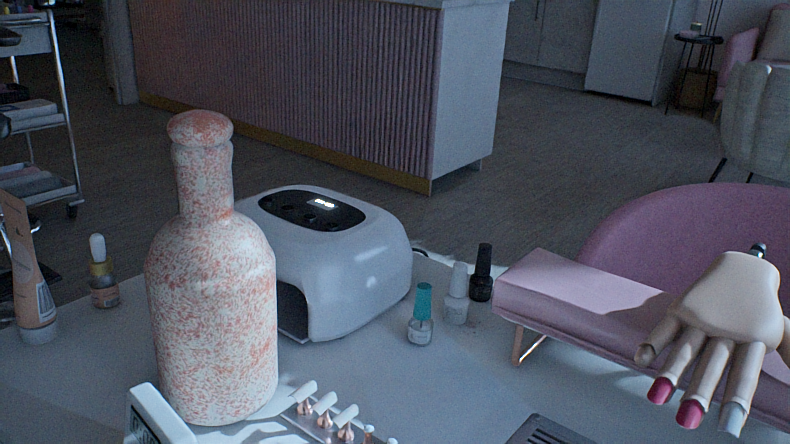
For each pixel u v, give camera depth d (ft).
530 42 18.142
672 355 1.627
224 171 1.626
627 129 14.501
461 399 1.988
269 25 11.193
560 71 18.092
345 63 10.414
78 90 15.108
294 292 2.447
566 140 13.480
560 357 2.212
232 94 12.385
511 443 1.828
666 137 14.076
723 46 16.958
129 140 12.022
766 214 3.636
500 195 10.484
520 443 1.830
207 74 12.661
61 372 2.006
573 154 12.644
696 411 1.502
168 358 1.723
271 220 2.330
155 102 14.047
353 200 2.537
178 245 1.622
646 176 11.692
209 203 1.627
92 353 2.099
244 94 12.142
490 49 10.421
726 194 3.674
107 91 15.163
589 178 11.439
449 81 9.731
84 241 8.296
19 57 18.019
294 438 1.802
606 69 16.955
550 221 9.640
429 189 10.185
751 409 1.675
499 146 12.865
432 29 9.231
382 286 2.297
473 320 2.393
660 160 12.584
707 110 16.541
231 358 1.716
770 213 3.625
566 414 1.950
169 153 11.488
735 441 1.882
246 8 11.433
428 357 2.173
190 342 1.672
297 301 2.391
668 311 1.742
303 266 2.118
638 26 16.148
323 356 2.148
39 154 11.101
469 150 10.845
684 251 3.819
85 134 12.207
